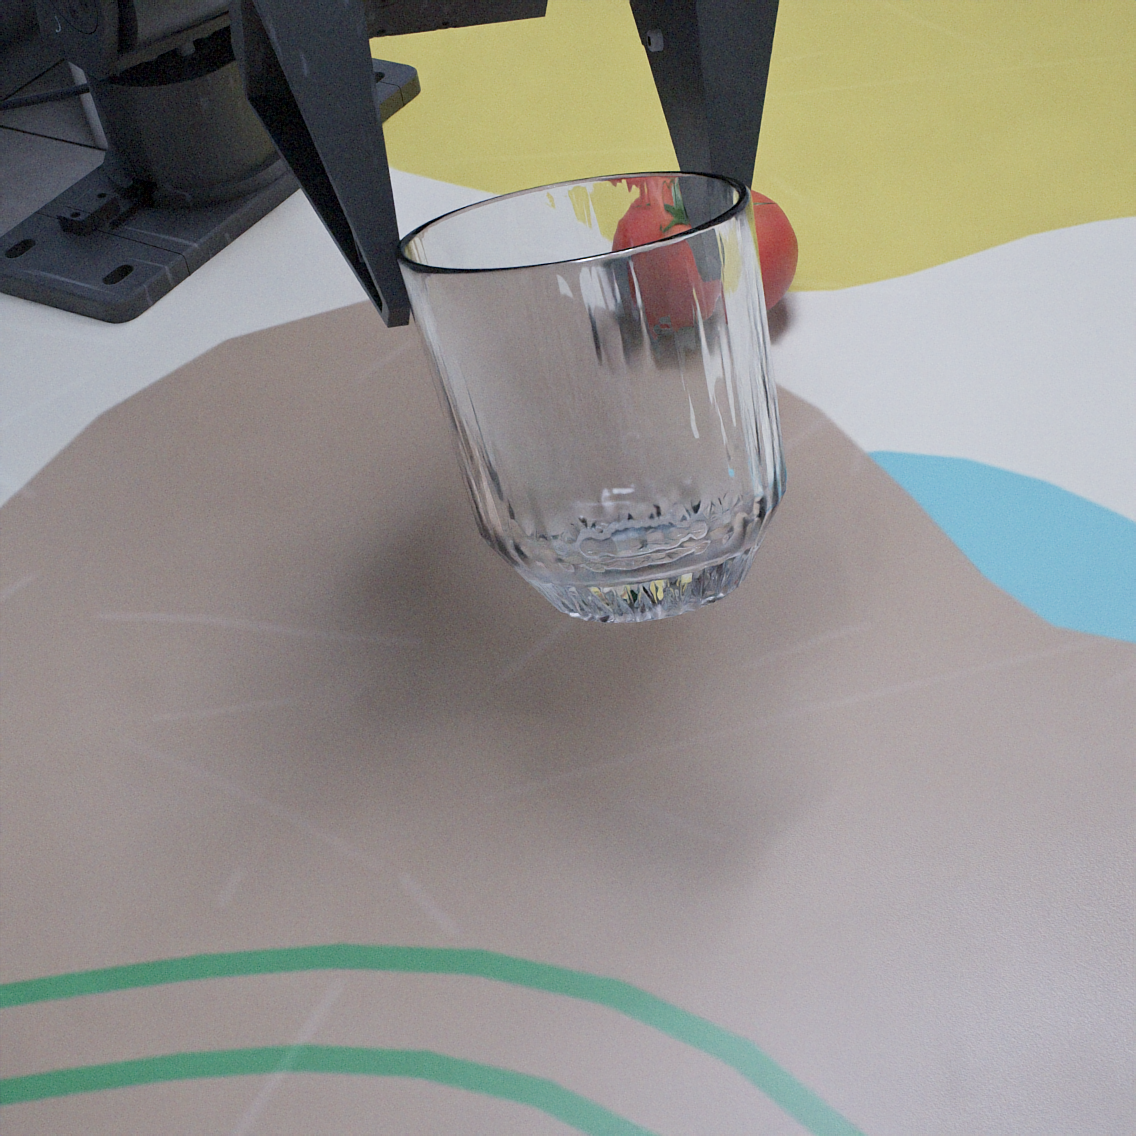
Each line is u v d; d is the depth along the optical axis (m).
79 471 0.729
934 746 0.592
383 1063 0.535
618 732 0.610
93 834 0.604
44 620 0.674
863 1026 0.527
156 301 0.800
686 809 0.585
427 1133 0.518
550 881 0.572
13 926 0.582
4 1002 0.563
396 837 0.590
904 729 0.598
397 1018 0.545
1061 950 0.537
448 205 0.827
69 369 0.775
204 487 0.715
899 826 0.572
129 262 0.804
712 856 0.572
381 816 0.596
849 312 0.746
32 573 0.692
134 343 0.782
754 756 0.597
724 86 0.512
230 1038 0.546
